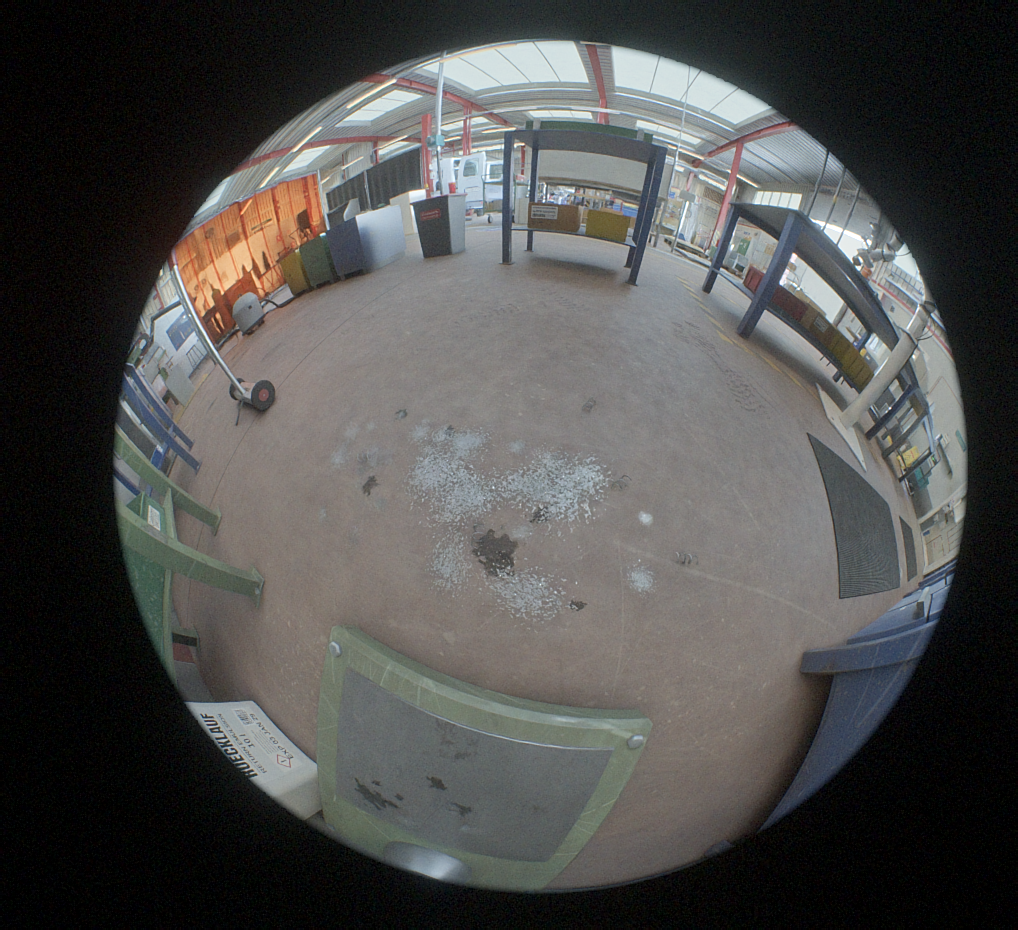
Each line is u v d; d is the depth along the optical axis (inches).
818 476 17.23
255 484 12.70
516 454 15.96
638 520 14.09
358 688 6.10
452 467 15.20
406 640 9.69
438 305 27.86
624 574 12.41
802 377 31.61
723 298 49.89
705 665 9.24
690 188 220.60
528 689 9.00
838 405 31.23
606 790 4.02
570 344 23.05
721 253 35.90
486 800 3.44
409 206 92.84
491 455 15.81
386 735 4.96
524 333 23.72
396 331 24.23
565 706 8.21
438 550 12.42
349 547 11.84
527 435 16.79
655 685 8.94
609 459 16.20
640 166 52.56
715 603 11.30
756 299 26.04
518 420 17.42
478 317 25.57
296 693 5.40
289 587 9.49
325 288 46.22
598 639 10.55
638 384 20.56
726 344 29.31
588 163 58.92
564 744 5.98
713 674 8.81
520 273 36.06
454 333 23.50
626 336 25.16
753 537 13.54
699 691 8.33
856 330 68.45
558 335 23.87
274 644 6.80
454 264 41.07
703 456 16.95
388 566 11.67
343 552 11.61
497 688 8.92
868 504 15.29
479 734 5.97
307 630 8.40
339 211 98.92
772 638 9.33
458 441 16.23
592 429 17.41
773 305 27.89
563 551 12.98
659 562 12.77
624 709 8.27
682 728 7.01
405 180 91.81
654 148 12.40
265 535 10.78
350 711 5.18
